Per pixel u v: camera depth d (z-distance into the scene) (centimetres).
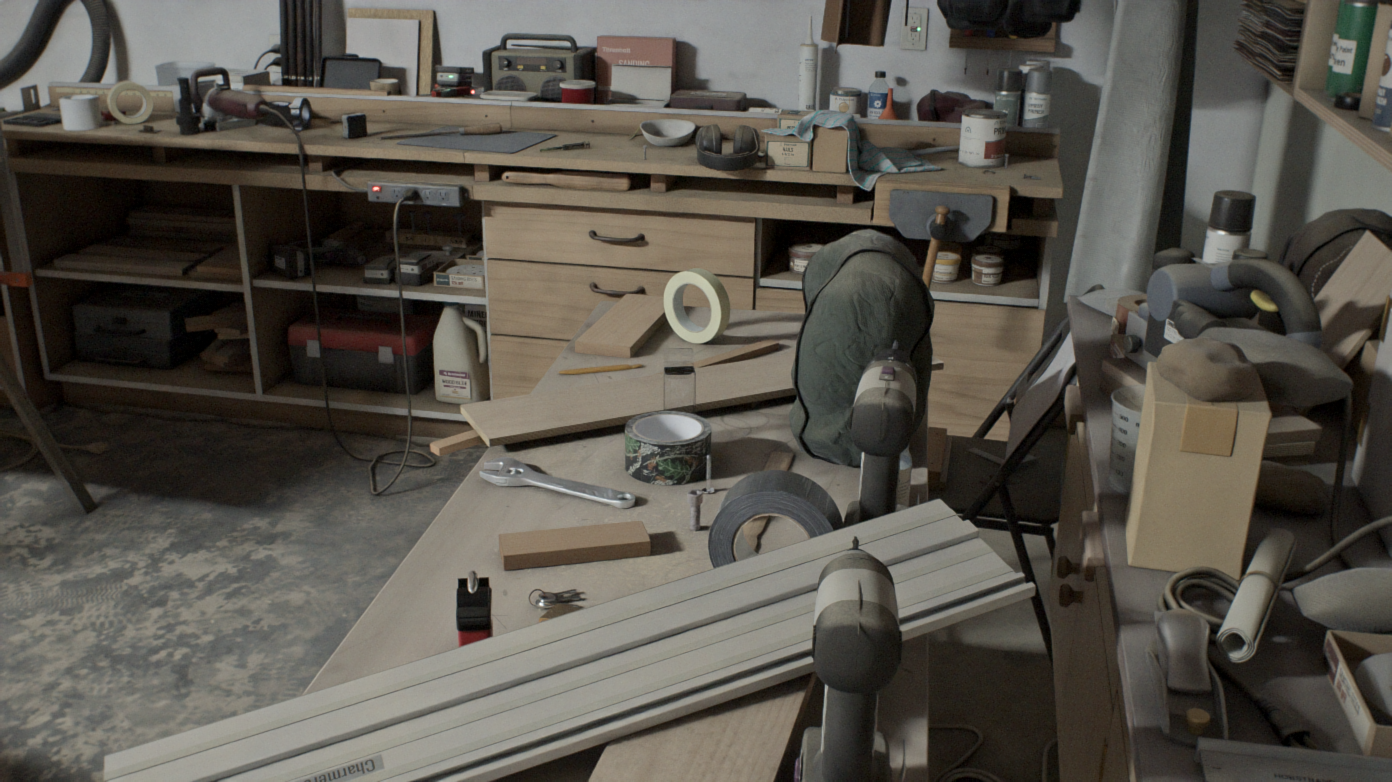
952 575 121.5
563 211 338.8
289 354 394.5
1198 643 112.1
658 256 337.8
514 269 347.6
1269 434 153.6
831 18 324.1
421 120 363.4
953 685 269.8
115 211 418.6
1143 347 171.1
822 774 97.8
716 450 171.0
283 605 295.4
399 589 137.0
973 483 255.3
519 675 113.8
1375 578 117.8
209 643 280.3
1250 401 126.7
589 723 108.7
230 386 386.7
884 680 91.0
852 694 94.0
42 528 327.6
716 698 109.9
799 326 218.0
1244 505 127.6
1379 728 102.8
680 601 121.6
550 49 380.1
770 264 348.2
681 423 167.8
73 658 273.9
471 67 387.4
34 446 371.7
